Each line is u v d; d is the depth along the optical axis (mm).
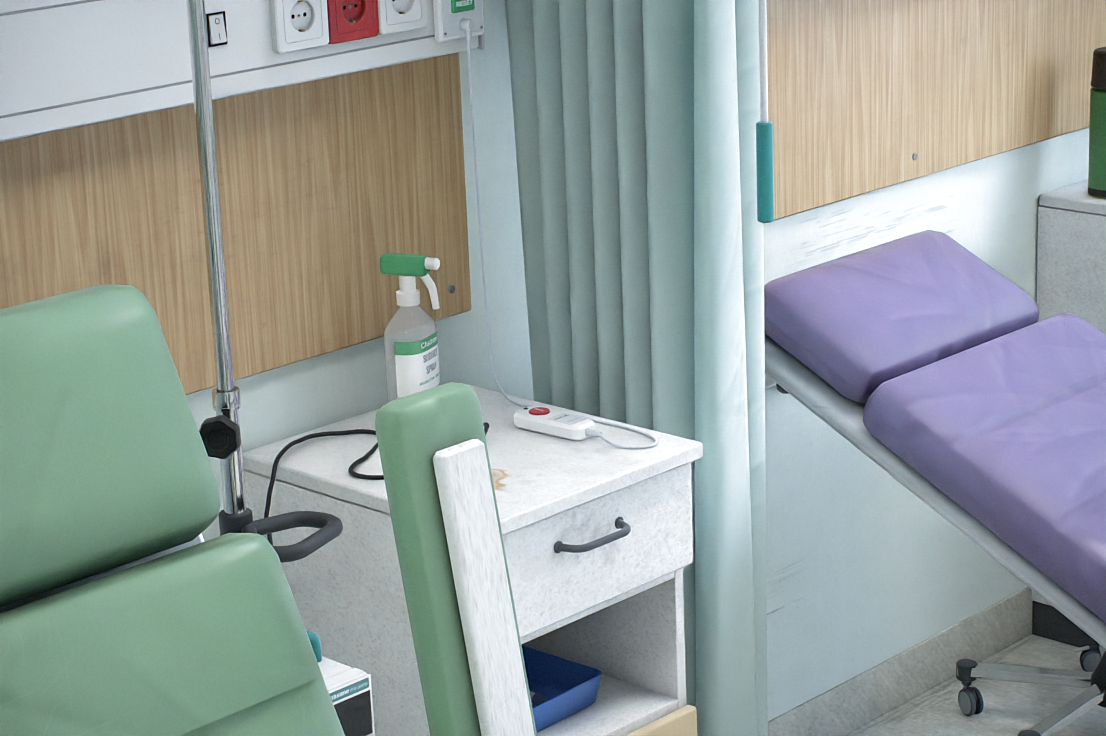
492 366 3314
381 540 2992
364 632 3058
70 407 2170
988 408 3491
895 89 4039
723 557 3301
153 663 2150
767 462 3987
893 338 3582
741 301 3261
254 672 2218
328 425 3258
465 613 2216
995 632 4577
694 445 3121
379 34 3107
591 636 3336
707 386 3221
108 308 2236
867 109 3992
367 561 3021
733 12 3137
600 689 3287
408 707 3031
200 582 2211
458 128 3328
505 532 2886
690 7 3150
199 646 2186
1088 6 4424
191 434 2259
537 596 2977
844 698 4252
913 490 3494
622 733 3173
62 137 2863
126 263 2961
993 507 3378
